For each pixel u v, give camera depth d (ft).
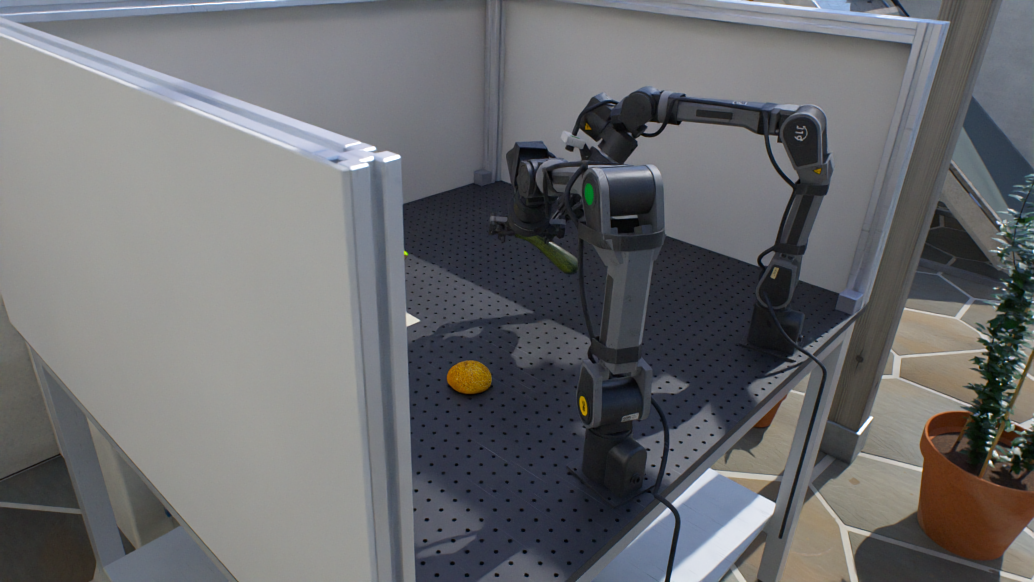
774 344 4.362
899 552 6.601
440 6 6.010
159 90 1.953
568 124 6.317
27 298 3.824
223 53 4.815
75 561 6.216
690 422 3.735
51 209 2.939
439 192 6.721
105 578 5.291
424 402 3.815
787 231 4.074
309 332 1.701
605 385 3.129
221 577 5.167
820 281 5.190
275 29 5.025
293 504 2.114
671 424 3.715
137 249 2.362
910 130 4.371
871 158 4.696
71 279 3.068
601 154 4.367
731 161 5.374
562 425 3.679
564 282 5.140
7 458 7.054
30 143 2.848
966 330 10.364
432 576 2.810
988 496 6.060
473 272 5.237
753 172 5.282
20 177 3.125
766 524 5.834
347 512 1.870
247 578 2.662
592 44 5.891
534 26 6.239
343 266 1.501
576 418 3.734
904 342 10.003
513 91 6.636
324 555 2.072
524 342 4.391
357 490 1.789
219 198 1.812
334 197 1.442
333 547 2.008
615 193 2.778
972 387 6.098
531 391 3.936
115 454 5.777
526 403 3.837
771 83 4.990
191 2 4.462
